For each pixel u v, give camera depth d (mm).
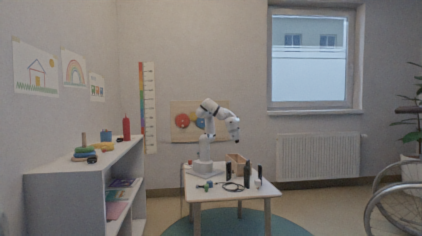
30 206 846
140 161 1854
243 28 2348
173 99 2313
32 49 906
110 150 1210
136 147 1842
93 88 1540
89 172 863
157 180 2351
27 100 871
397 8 2538
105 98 1790
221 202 2217
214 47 2326
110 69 1939
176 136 2325
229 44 2342
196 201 1149
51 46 1045
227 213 1984
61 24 1139
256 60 2388
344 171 2500
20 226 817
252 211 2013
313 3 2476
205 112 1544
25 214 845
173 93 2309
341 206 2092
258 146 2456
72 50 1251
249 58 2377
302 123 2498
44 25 994
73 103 1248
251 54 2377
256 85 2406
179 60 2293
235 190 1247
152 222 1864
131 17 2210
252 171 1611
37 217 851
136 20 2217
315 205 2121
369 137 2608
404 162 1605
